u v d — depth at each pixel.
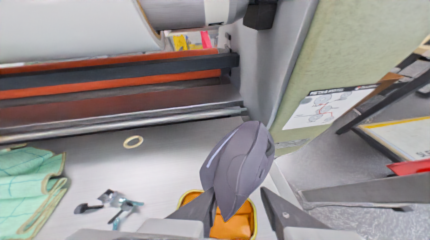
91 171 0.246
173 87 0.489
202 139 0.290
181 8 0.146
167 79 0.442
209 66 0.349
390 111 1.450
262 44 0.214
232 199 0.075
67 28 0.130
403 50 0.147
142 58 0.395
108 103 0.413
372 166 1.006
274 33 0.177
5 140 0.332
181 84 0.492
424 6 0.119
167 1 0.139
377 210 0.803
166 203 0.200
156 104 0.394
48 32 0.131
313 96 0.194
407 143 0.934
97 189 0.221
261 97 0.262
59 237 0.176
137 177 0.233
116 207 0.199
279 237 0.063
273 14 0.164
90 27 0.132
